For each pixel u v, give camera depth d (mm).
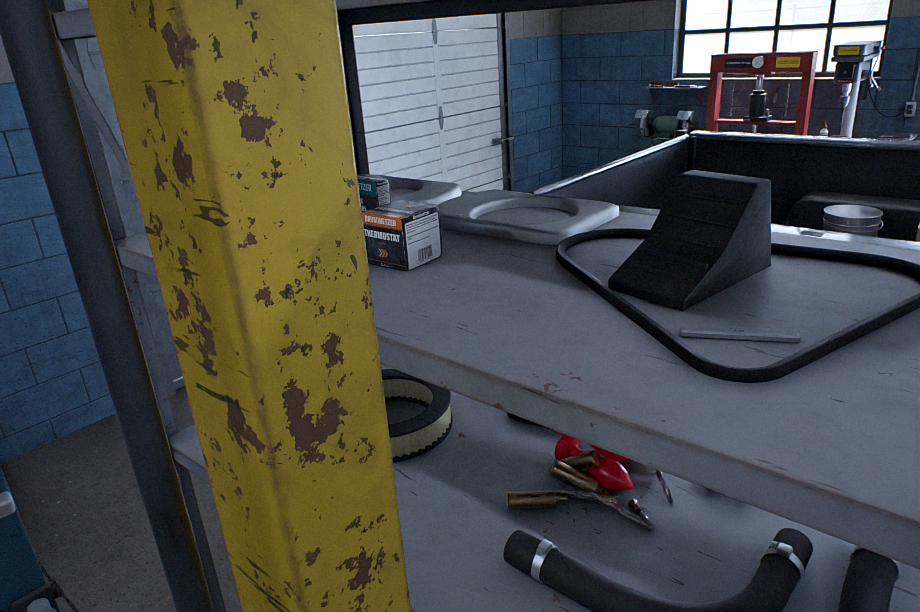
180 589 432
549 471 1061
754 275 767
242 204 362
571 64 6187
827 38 4897
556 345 631
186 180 364
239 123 351
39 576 1404
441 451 1129
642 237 926
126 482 3059
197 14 323
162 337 3708
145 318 1147
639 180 3465
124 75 370
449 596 838
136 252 1010
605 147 6242
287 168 380
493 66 5411
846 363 566
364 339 454
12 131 3019
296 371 415
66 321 3360
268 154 368
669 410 515
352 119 1402
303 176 389
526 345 635
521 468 1072
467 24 5077
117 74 376
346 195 417
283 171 378
